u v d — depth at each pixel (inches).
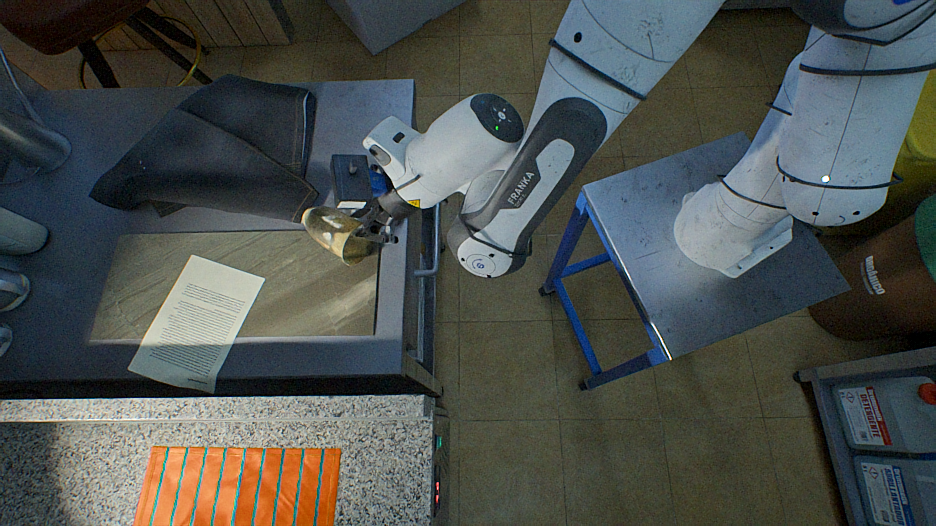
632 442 57.73
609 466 56.86
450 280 66.06
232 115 35.08
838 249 65.81
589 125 15.74
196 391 50.11
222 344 29.41
